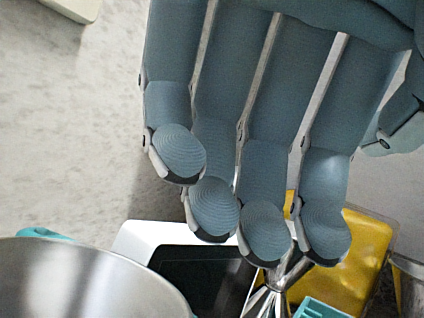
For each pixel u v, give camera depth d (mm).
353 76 126
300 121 139
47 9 212
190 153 98
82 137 269
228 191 112
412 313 308
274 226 112
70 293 141
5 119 213
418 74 98
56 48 226
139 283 142
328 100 133
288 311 313
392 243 395
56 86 235
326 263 114
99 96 270
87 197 296
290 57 126
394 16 103
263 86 134
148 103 118
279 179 134
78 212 292
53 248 141
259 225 112
